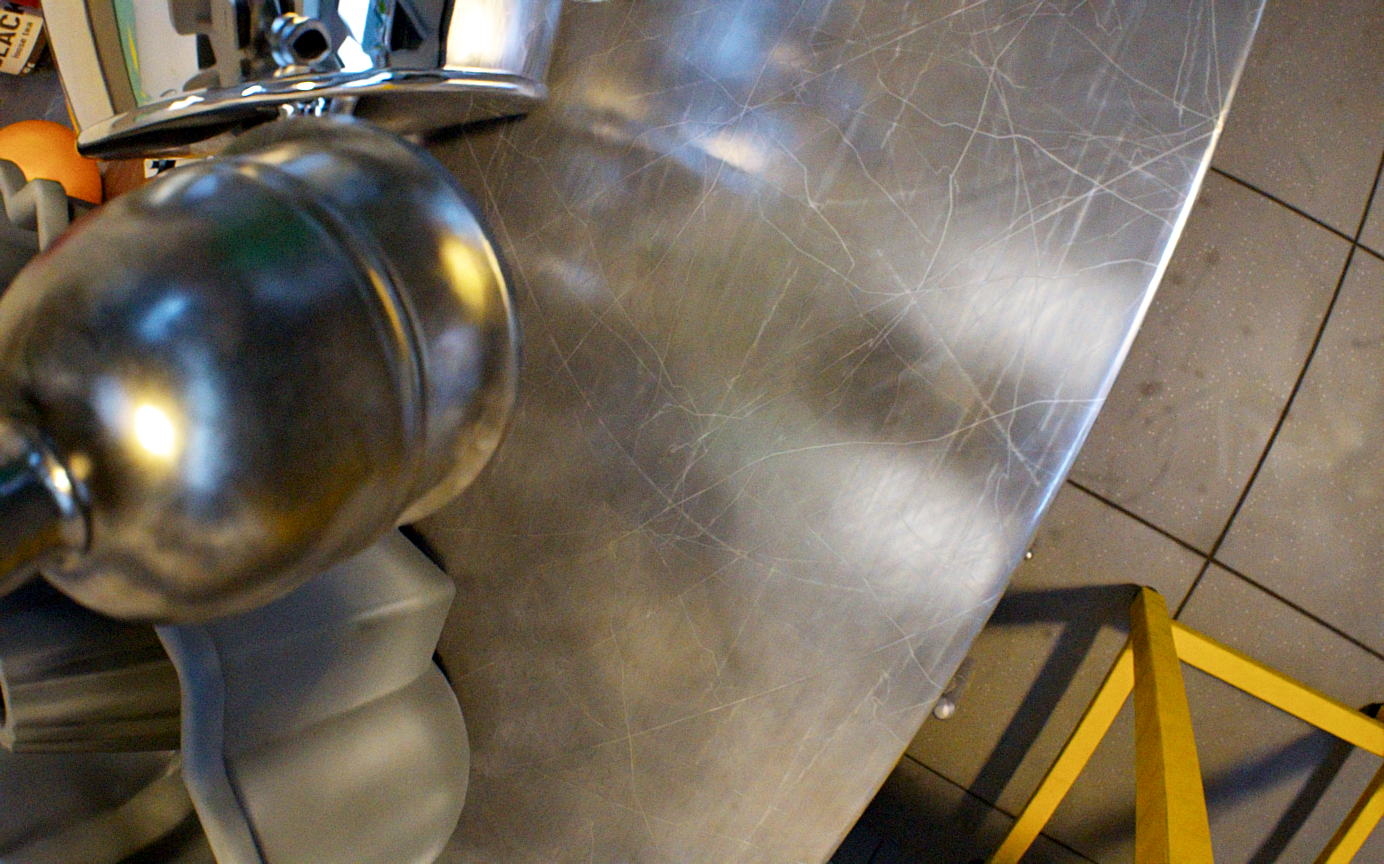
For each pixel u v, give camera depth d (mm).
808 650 164
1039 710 930
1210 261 841
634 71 180
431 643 173
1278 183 800
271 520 51
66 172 261
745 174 169
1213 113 128
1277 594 806
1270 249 808
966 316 150
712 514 173
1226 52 126
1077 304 141
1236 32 125
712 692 173
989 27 146
